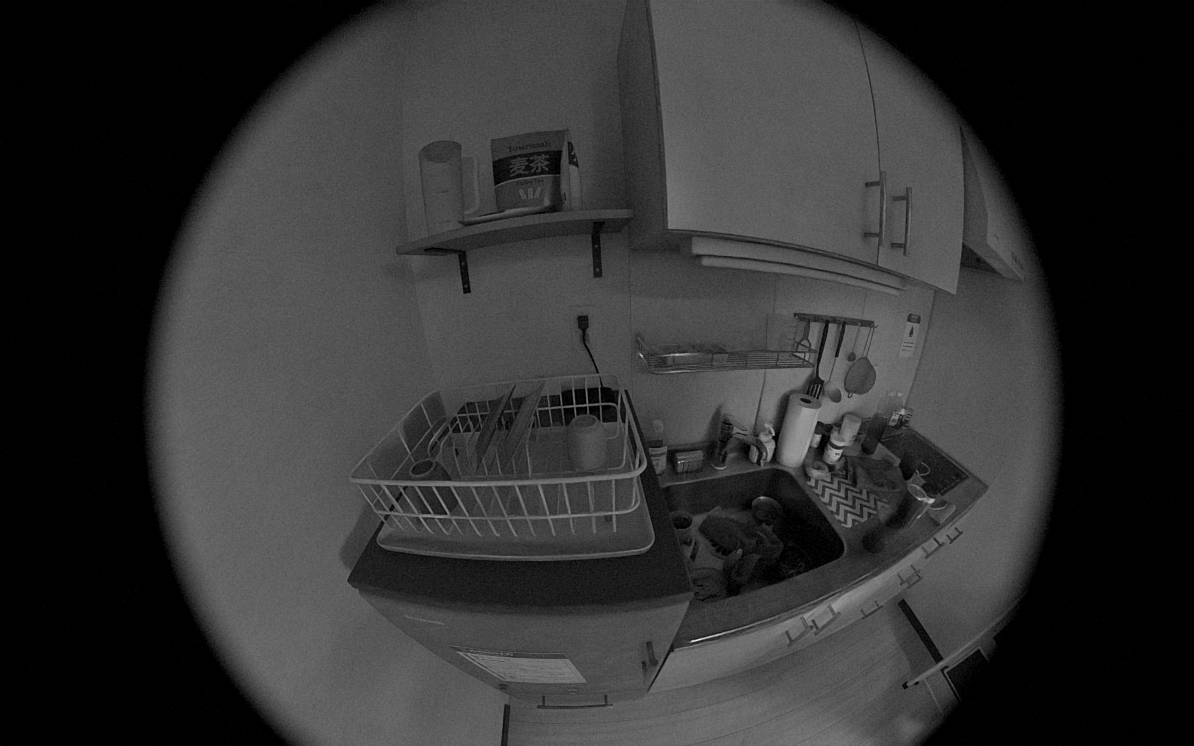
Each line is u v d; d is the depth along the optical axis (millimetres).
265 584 162
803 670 734
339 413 374
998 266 283
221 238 112
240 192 115
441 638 316
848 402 895
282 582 190
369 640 309
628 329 734
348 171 305
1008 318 346
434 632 304
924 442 788
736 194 302
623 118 452
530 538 346
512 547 331
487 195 546
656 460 818
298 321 275
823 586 442
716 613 452
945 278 342
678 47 193
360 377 435
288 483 247
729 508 896
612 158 528
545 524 368
